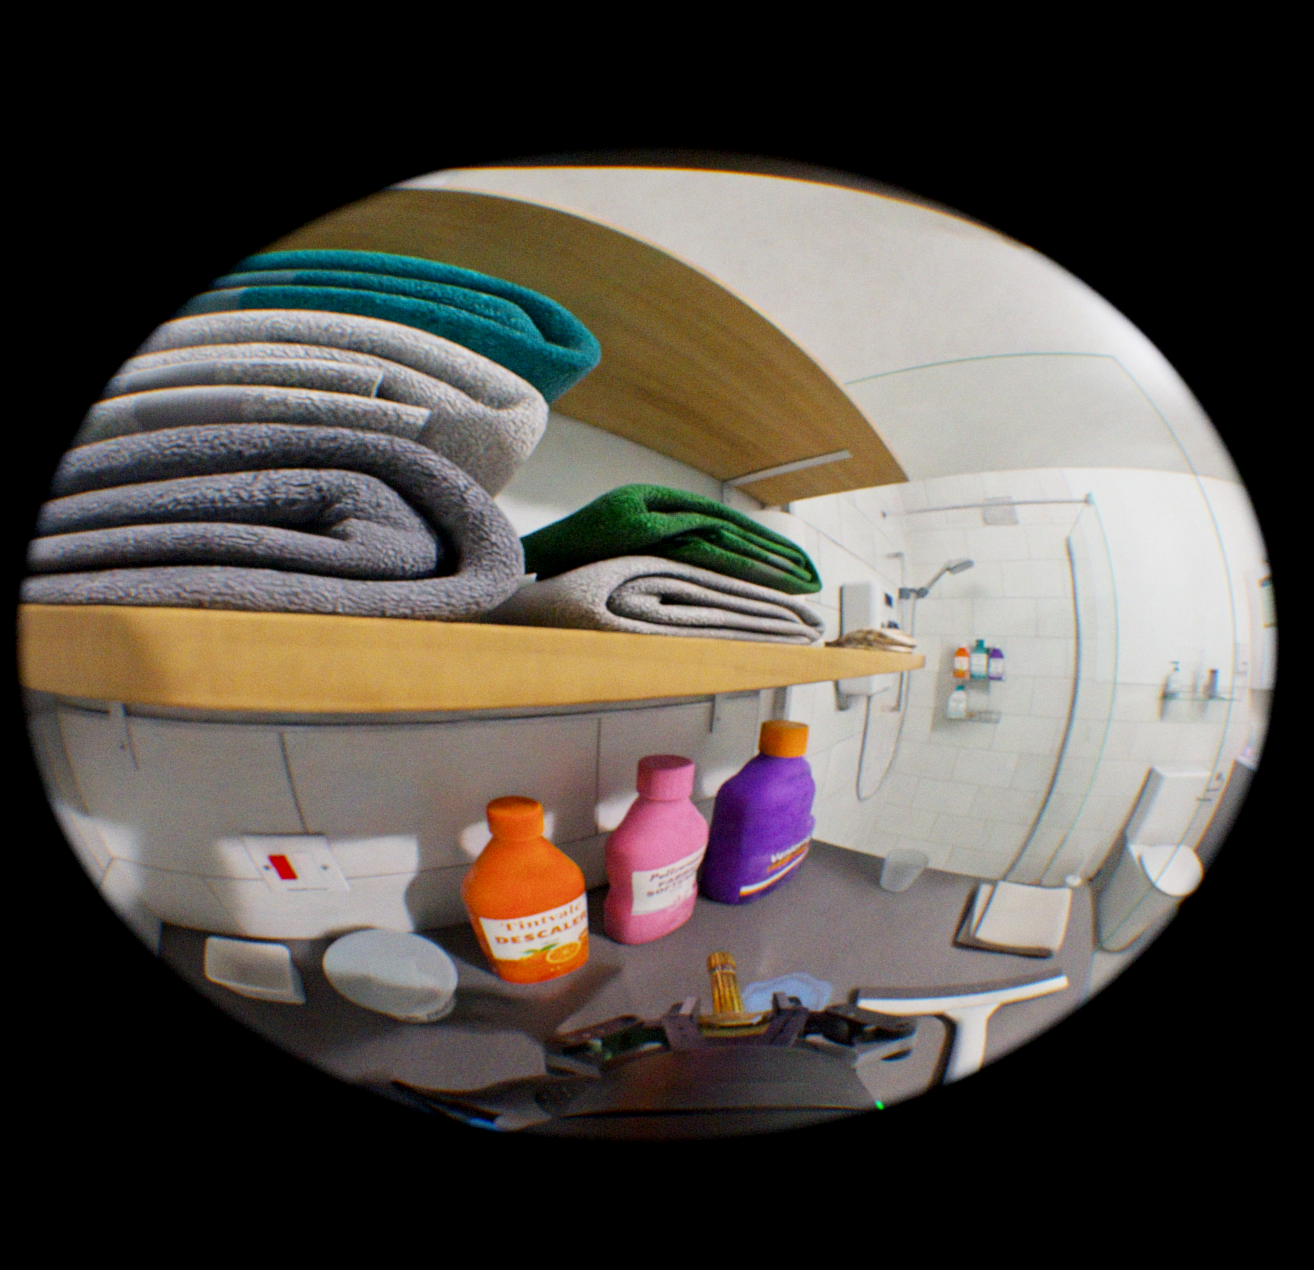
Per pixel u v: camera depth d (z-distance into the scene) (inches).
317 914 6.70
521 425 3.96
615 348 8.74
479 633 2.81
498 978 7.39
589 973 8.50
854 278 12.82
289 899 6.18
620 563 6.76
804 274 14.20
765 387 10.56
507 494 12.78
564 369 4.62
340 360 2.18
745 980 7.96
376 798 9.55
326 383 2.08
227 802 5.84
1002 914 7.10
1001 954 4.68
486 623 10.01
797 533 16.05
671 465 18.24
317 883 7.06
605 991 7.44
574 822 14.66
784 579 9.74
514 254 3.51
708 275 4.86
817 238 8.08
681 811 11.73
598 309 6.57
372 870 8.87
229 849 5.27
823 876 15.65
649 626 6.72
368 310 1.97
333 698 2.07
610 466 15.74
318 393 2.03
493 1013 5.23
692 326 7.39
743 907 13.47
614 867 10.91
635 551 8.25
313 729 8.39
